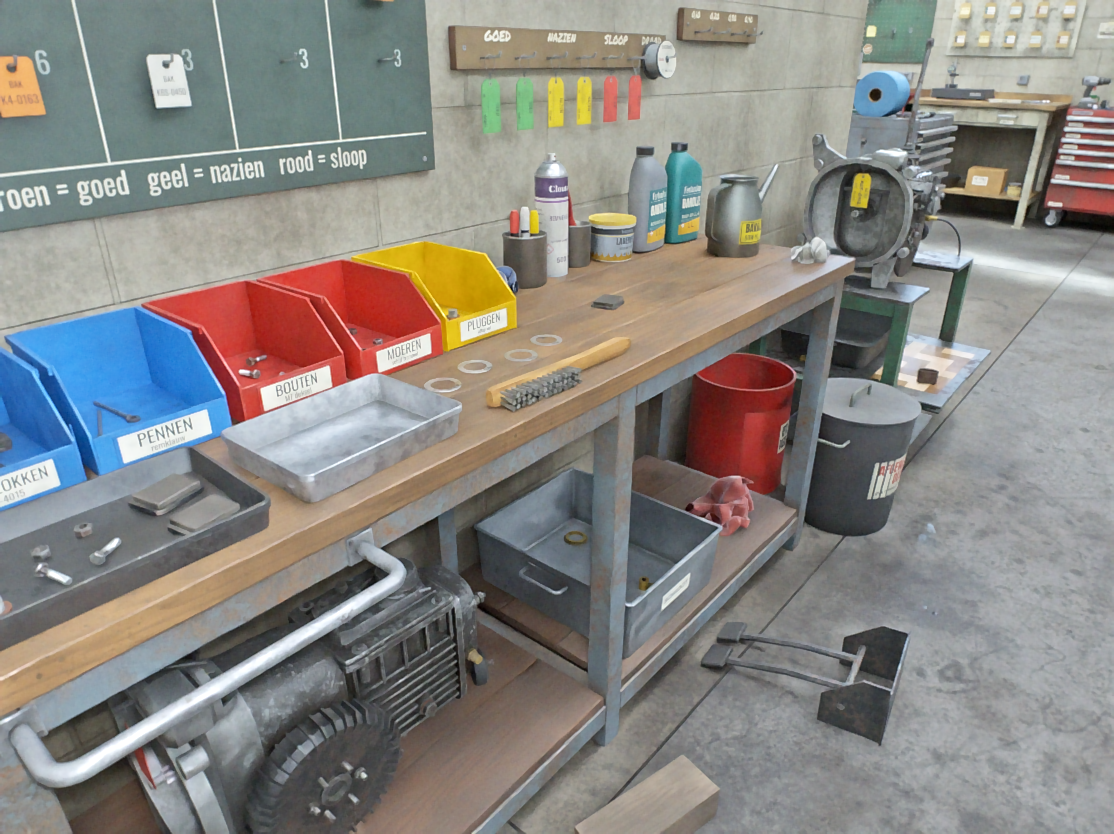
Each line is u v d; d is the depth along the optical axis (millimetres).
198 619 658
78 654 569
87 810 1132
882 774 1348
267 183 1092
